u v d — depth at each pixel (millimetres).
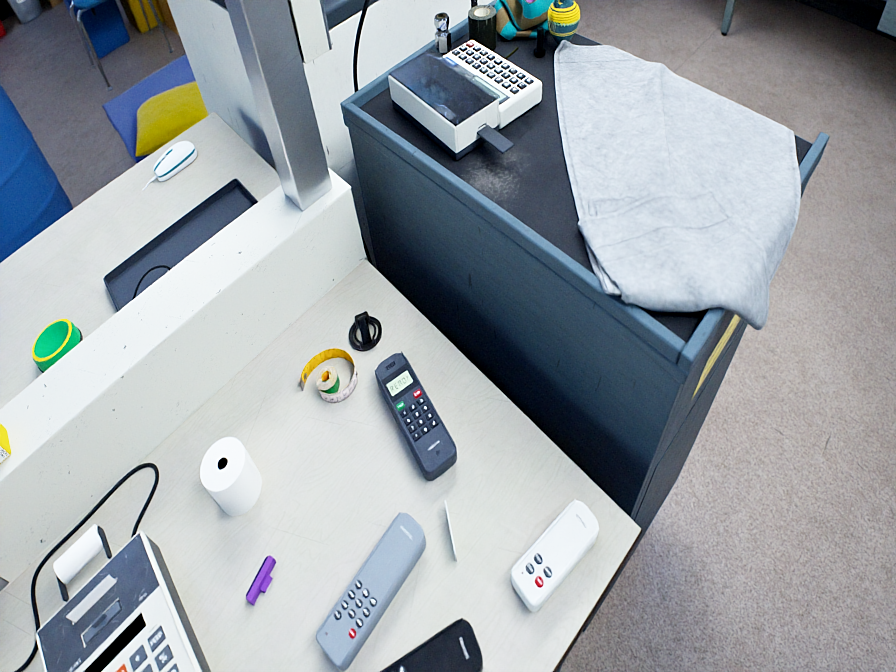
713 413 1477
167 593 543
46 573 610
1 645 564
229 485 589
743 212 581
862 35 2573
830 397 1457
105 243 964
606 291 519
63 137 2863
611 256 550
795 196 576
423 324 764
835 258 1742
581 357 620
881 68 2384
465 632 511
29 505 586
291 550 600
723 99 716
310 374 737
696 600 1213
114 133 2793
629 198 608
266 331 761
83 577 604
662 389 531
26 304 896
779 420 1439
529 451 636
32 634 569
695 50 2595
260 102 661
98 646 516
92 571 607
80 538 573
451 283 797
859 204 1876
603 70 788
